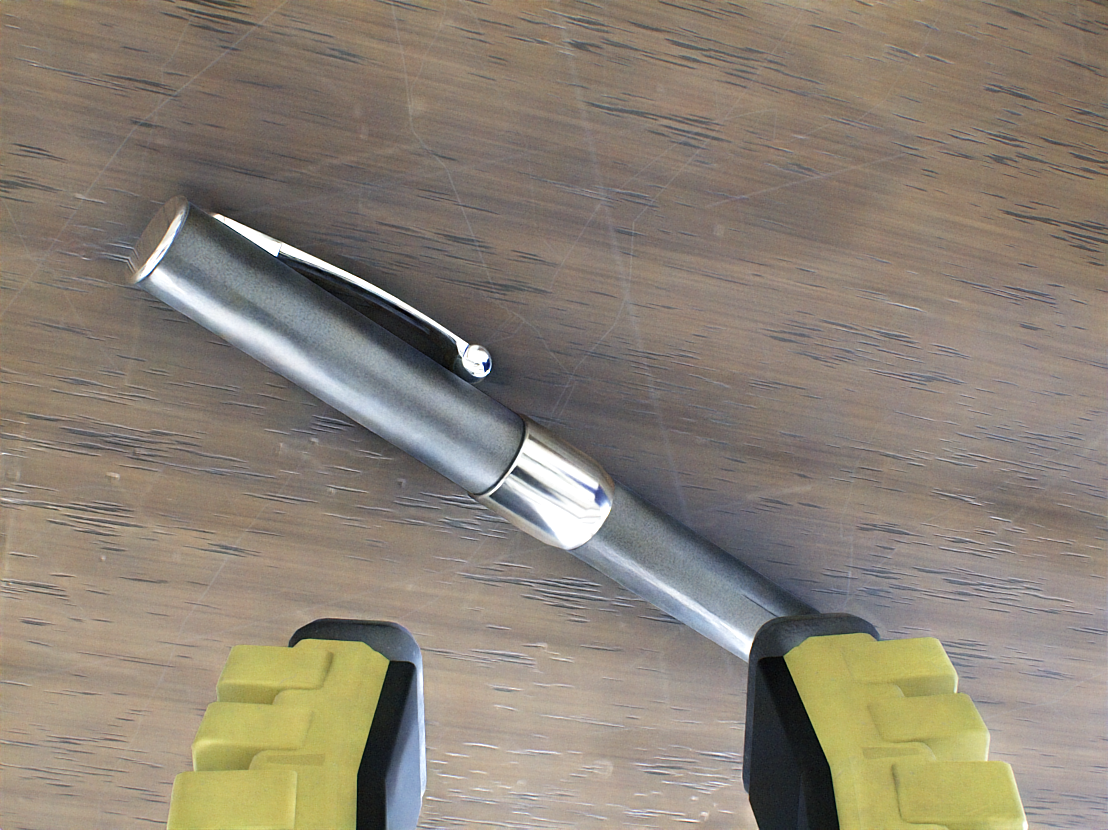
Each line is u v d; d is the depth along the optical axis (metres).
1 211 0.242
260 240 0.248
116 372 0.252
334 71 0.251
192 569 0.261
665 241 0.271
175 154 0.247
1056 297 0.293
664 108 0.266
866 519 0.292
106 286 0.249
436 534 0.271
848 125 0.275
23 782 0.261
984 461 0.296
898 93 0.276
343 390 0.250
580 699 0.284
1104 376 0.299
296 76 0.249
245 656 0.210
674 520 0.273
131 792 0.267
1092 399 0.299
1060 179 0.288
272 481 0.262
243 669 0.207
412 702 0.211
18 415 0.249
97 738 0.263
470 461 0.257
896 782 0.190
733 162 0.271
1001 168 0.284
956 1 0.276
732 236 0.274
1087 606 0.309
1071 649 0.310
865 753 0.195
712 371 0.278
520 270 0.265
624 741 0.288
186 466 0.258
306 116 0.251
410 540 0.270
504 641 0.278
